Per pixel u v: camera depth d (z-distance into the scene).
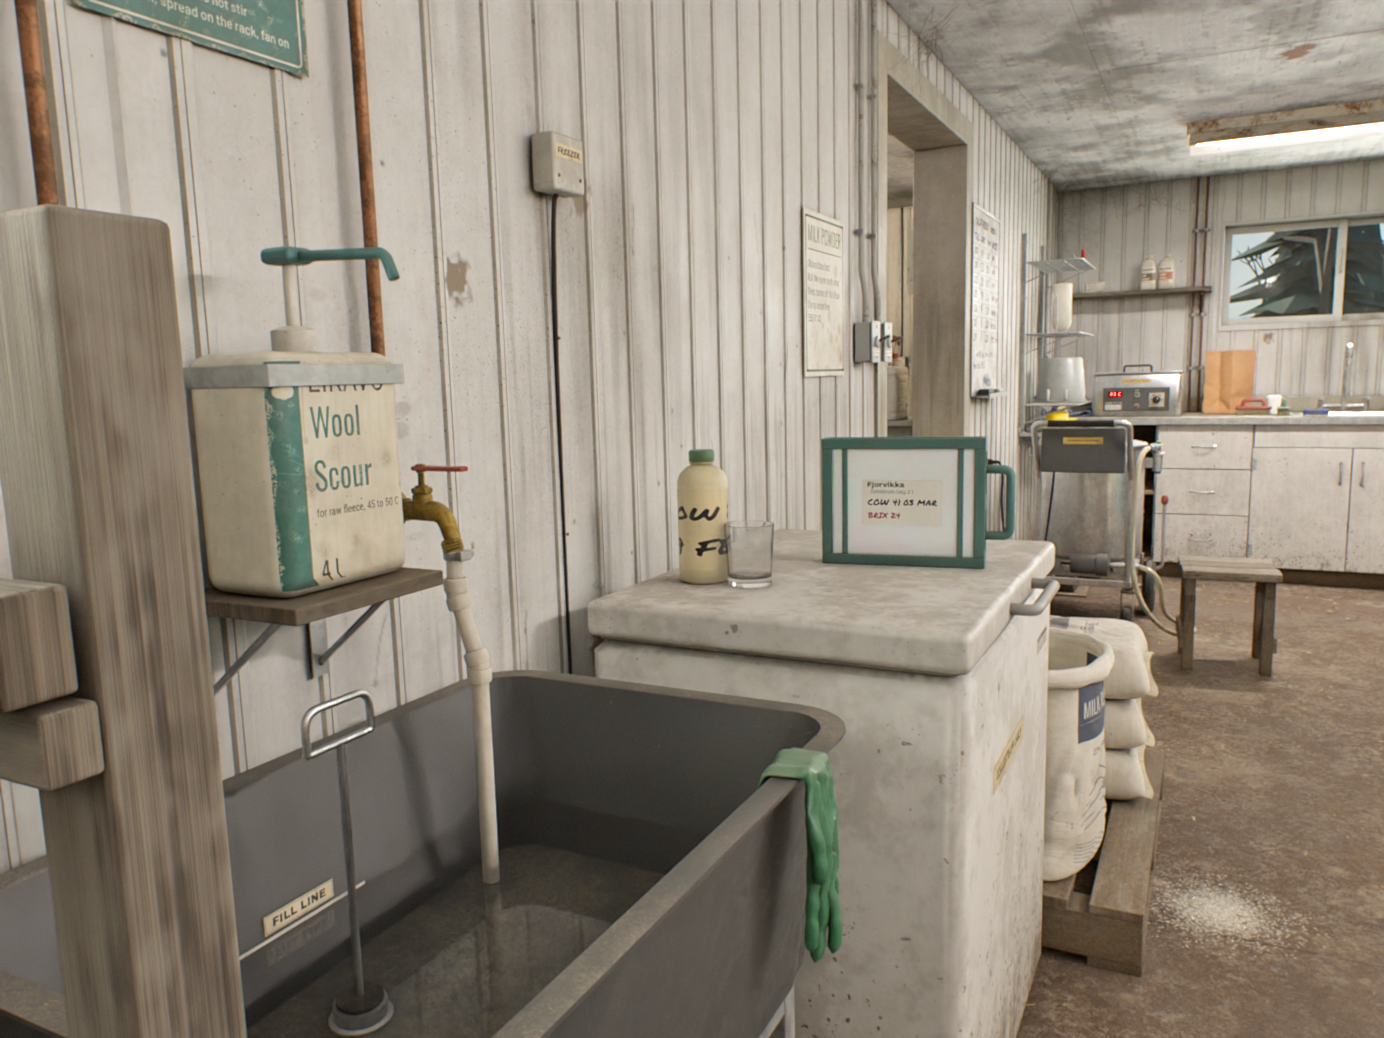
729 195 2.085
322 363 0.965
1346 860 2.439
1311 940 2.106
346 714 1.207
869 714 1.332
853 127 2.761
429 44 1.278
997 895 1.534
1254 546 5.474
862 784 1.350
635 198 1.752
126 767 0.313
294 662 1.135
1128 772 2.454
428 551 1.323
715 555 1.601
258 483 0.932
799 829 1.081
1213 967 2.021
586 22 1.596
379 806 1.164
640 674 1.486
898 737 1.318
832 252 2.625
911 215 6.673
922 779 1.311
